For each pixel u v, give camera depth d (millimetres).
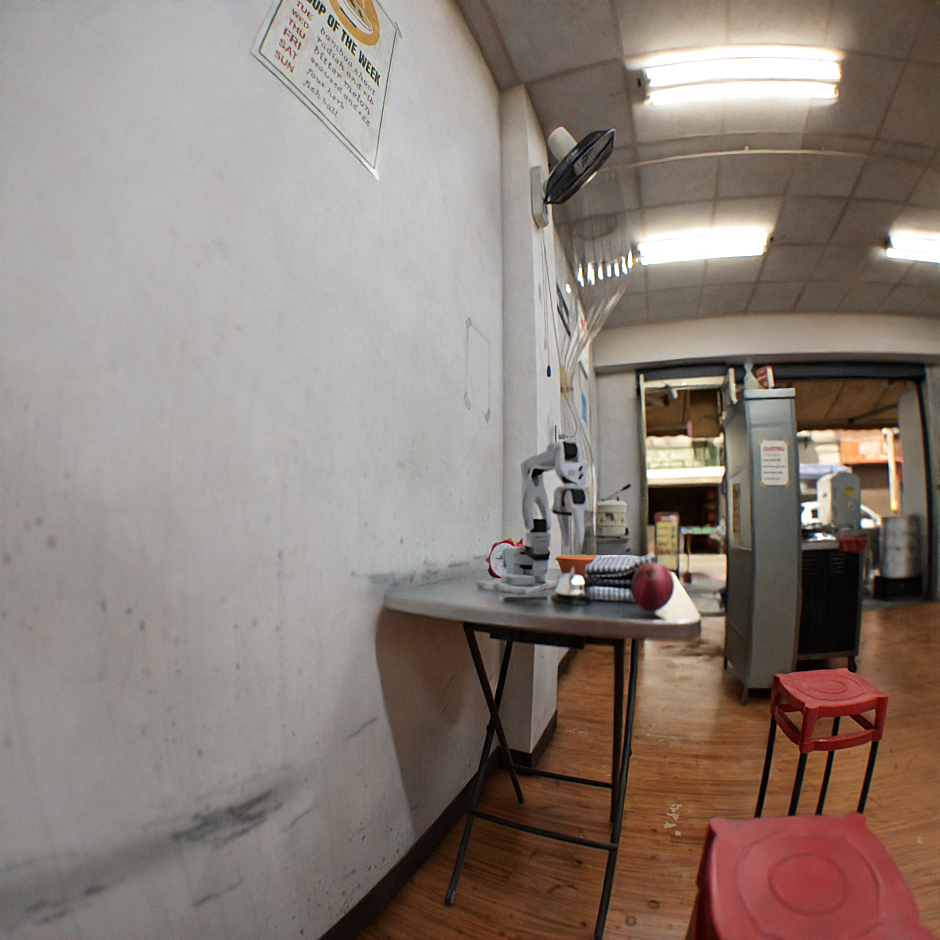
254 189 551
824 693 747
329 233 726
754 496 1862
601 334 4507
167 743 403
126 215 358
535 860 960
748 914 269
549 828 1101
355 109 769
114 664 353
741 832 409
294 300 652
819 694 751
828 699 707
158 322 423
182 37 361
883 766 848
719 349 3850
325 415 730
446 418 1177
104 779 307
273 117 564
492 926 728
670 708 1904
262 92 532
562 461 771
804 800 909
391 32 877
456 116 1283
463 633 1247
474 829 1109
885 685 1418
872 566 4626
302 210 655
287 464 645
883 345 2861
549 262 1919
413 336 1018
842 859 271
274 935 484
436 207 1137
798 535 1721
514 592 861
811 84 1163
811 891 254
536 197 1658
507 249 1687
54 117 226
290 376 650
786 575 1738
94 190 307
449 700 1147
